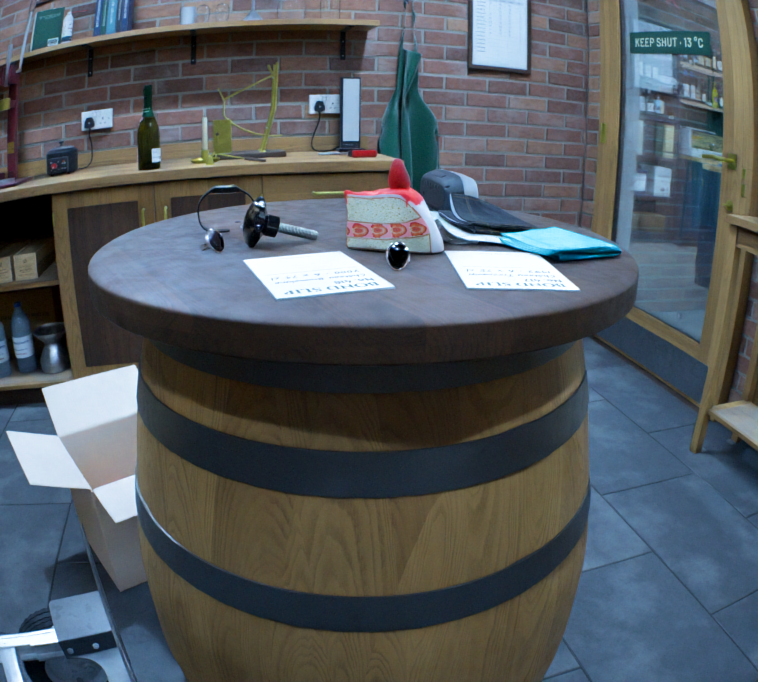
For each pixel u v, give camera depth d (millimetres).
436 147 2887
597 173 2976
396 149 2782
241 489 587
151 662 1198
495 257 659
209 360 580
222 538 609
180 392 613
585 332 540
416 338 472
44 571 1425
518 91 2912
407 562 586
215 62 2516
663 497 1825
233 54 2523
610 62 2665
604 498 1840
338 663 610
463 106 2881
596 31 2794
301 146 2747
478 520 599
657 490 1864
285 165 2190
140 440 712
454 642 623
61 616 947
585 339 3149
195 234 776
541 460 633
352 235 684
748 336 2126
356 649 604
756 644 1164
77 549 1535
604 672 1191
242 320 474
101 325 2244
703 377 2341
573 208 3226
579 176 3165
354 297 519
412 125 2831
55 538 1565
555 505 666
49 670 959
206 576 630
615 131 2745
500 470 598
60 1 2159
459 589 606
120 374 1688
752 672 1072
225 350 487
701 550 1561
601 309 547
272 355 478
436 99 2833
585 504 750
